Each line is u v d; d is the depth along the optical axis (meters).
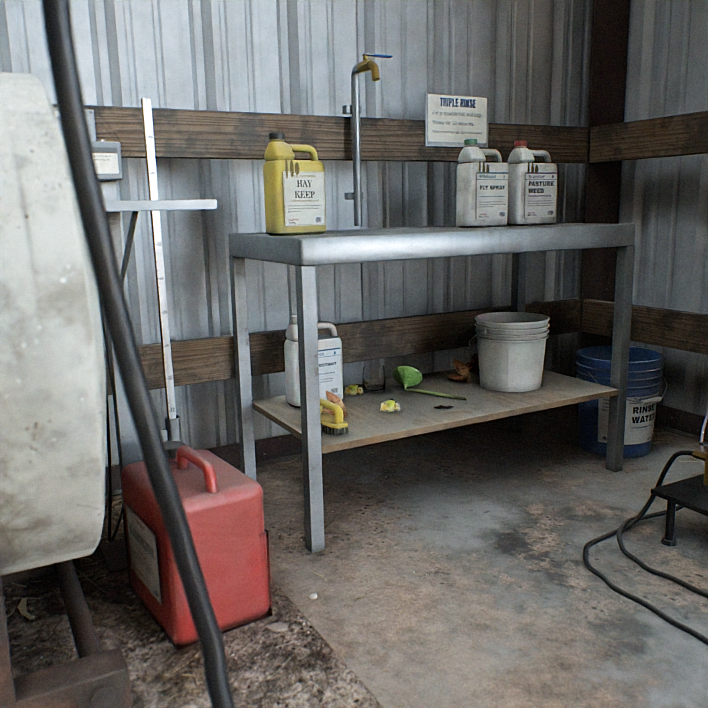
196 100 2.359
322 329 2.480
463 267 2.968
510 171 2.511
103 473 1.175
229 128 2.208
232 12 2.348
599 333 2.983
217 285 2.514
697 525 2.068
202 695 1.392
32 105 1.170
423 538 2.025
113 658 1.350
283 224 2.073
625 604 1.670
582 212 3.230
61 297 1.060
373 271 2.785
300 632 1.592
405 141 2.510
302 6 2.456
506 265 3.081
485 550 1.947
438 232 1.974
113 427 2.394
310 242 1.794
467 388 2.482
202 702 1.372
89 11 2.153
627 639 1.537
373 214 2.739
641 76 2.894
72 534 1.236
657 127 2.624
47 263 1.055
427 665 1.465
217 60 2.352
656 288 2.946
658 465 2.544
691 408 2.896
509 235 2.090
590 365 2.610
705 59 2.642
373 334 2.582
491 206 2.425
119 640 1.577
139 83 2.250
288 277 2.615
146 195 2.318
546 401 2.297
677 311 2.648
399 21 2.639
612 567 1.841
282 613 1.669
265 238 1.982
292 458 2.693
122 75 2.222
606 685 1.392
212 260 2.491
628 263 2.345
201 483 1.589
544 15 2.945
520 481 2.426
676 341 2.660
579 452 2.695
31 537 1.190
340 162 2.623
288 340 2.280
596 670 1.437
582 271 3.025
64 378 1.071
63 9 0.832
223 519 1.542
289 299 2.633
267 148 2.070
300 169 2.075
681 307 2.853
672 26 2.744
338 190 2.638
